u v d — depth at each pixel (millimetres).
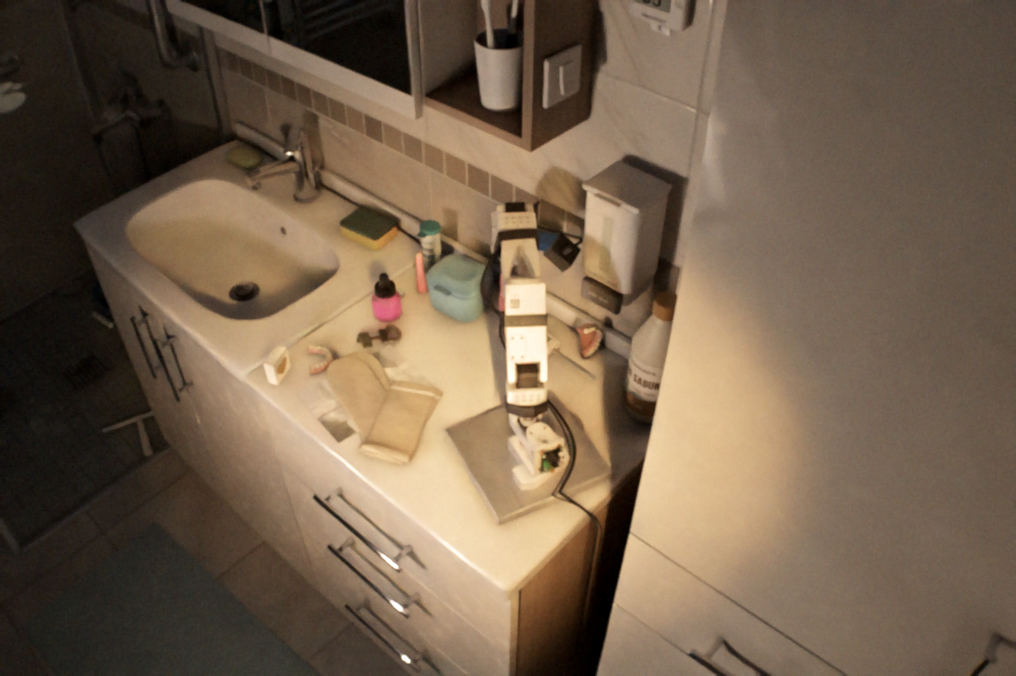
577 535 1181
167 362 1566
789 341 674
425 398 1301
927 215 530
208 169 1803
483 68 1109
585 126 1187
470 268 1423
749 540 844
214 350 1386
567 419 1253
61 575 1979
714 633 983
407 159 1525
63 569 1992
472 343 1397
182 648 1844
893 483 669
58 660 1799
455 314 1425
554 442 1119
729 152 619
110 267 1591
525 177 1332
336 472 1310
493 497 1150
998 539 616
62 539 2060
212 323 1435
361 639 1884
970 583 659
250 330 1421
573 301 1412
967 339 554
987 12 432
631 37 1048
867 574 745
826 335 643
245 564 2028
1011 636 652
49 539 2058
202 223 1817
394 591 1442
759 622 906
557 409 1268
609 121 1151
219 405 1588
